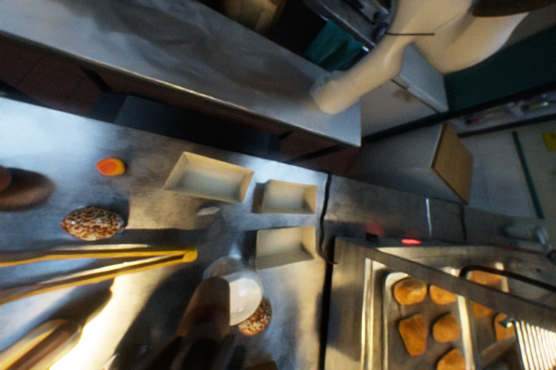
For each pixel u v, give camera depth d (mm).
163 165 315
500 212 1411
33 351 186
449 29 298
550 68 1032
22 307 213
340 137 607
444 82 1532
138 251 254
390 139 1836
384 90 1228
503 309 200
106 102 904
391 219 599
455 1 277
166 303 276
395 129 1816
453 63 336
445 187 1266
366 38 850
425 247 468
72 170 259
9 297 191
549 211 1223
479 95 1286
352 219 511
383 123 1681
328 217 470
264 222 382
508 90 1159
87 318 235
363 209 543
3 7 281
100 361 232
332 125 600
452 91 1453
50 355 193
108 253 237
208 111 1302
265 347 330
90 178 266
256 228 371
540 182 1294
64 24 313
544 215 1235
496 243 1025
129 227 275
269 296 353
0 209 221
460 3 276
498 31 271
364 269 356
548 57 1053
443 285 249
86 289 240
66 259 238
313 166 1673
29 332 192
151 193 298
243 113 481
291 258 368
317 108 583
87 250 239
